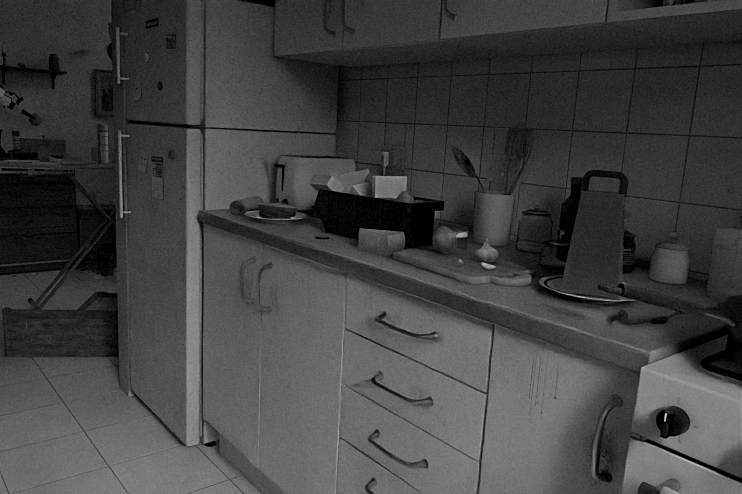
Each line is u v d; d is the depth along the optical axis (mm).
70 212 4770
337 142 2460
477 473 1217
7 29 4671
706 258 1415
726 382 840
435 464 1308
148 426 2469
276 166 2096
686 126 1427
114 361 3100
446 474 1284
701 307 827
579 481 1039
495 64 1833
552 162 1709
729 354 923
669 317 1071
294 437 1747
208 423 2282
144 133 2331
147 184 2347
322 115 2351
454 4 1500
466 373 1219
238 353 1975
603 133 1586
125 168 2534
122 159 2545
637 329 1017
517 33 1391
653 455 869
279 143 2258
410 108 2125
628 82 1525
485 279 1274
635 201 1534
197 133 2058
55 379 2853
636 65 1507
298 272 1665
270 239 1727
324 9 1835
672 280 1362
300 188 2079
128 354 2682
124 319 2683
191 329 2172
